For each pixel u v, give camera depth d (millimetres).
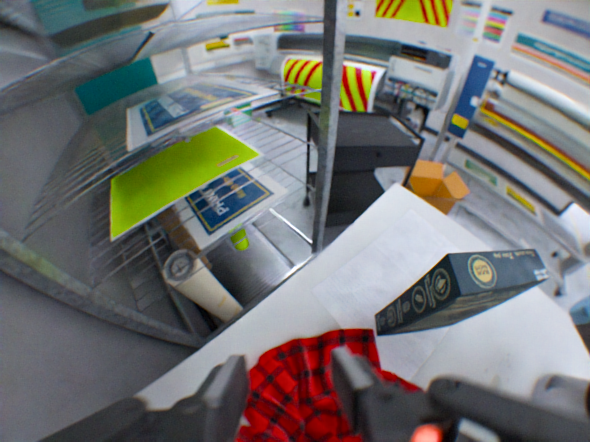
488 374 182
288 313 281
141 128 283
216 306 631
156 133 254
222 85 435
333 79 320
